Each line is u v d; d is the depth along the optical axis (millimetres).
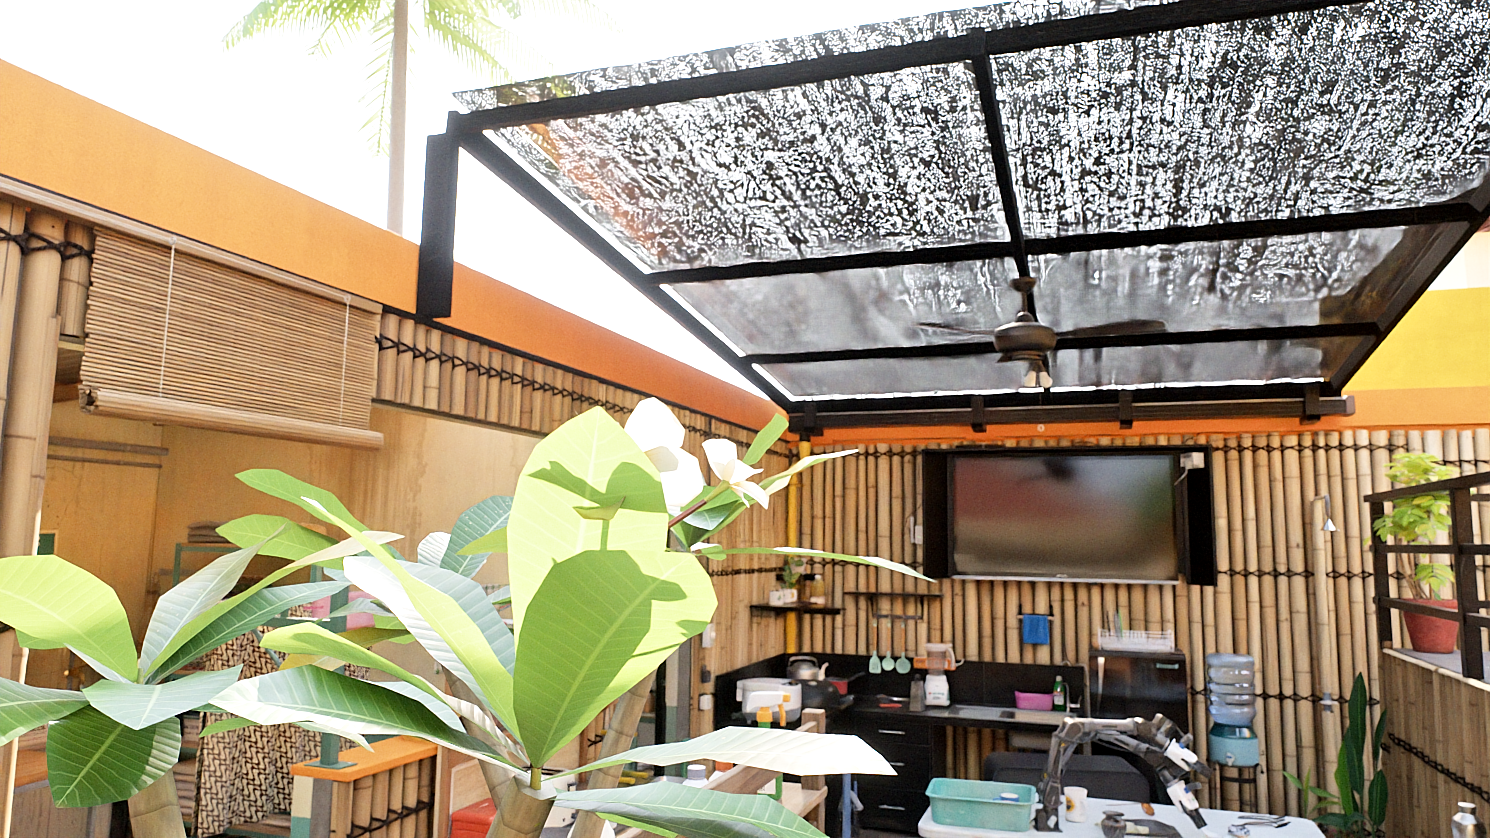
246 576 5002
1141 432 6661
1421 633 4886
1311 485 6303
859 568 7231
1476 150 3497
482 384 3786
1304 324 5310
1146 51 3048
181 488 5488
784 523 7371
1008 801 3957
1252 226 4045
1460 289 6190
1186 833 3853
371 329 3148
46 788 4401
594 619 398
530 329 4160
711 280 4869
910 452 7196
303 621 3176
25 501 2149
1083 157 3703
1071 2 2843
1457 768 4020
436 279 3428
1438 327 6206
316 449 5198
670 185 4113
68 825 4490
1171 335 5423
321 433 2848
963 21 2955
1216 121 3407
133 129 2451
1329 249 4368
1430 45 2946
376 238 3278
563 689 456
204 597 747
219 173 2691
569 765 4208
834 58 3084
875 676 7053
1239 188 3870
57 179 2266
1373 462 6216
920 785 6274
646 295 5032
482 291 3840
